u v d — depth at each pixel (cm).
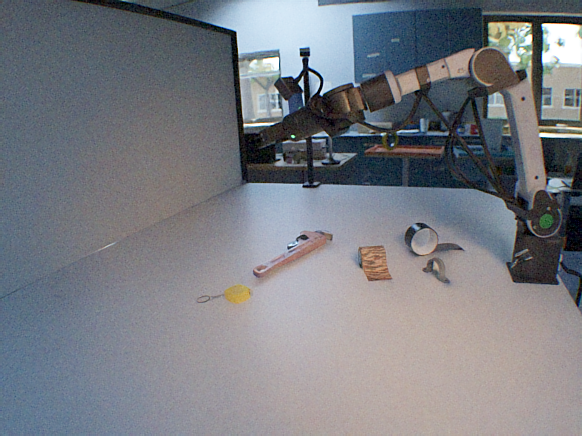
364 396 42.0
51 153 79.3
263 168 217.8
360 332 54.9
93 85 88.9
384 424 37.5
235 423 39.0
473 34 330.7
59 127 80.7
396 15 350.3
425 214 109.4
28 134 73.1
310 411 40.3
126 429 37.6
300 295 67.2
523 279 65.1
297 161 215.2
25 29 68.6
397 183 376.6
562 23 331.2
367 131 386.3
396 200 126.5
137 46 102.0
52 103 78.1
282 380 45.8
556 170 354.2
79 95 85.2
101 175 94.2
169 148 120.0
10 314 61.9
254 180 225.4
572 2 310.9
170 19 113.1
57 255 82.2
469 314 56.8
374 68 373.7
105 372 47.4
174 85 119.7
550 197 58.9
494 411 37.0
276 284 71.9
